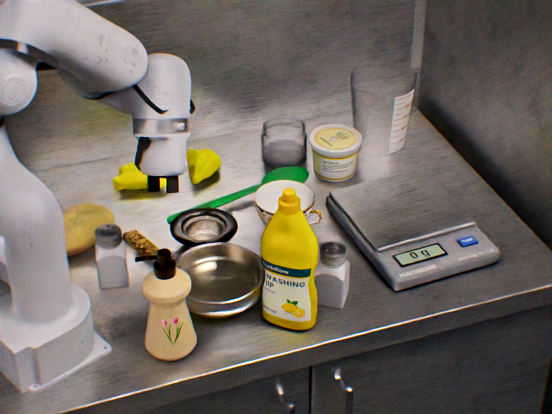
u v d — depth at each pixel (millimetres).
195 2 1862
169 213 1837
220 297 1619
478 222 1815
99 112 1916
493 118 1892
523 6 1729
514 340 1760
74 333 1501
